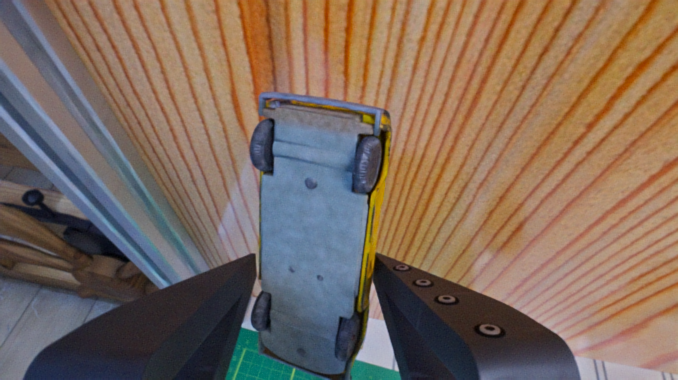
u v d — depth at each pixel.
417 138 0.161
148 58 0.150
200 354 0.107
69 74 0.151
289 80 0.147
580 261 0.222
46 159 0.170
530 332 0.075
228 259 0.314
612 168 0.157
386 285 0.125
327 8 0.120
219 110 0.167
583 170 0.160
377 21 0.121
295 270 0.122
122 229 0.232
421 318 0.094
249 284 0.133
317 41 0.131
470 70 0.130
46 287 1.076
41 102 0.140
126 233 0.237
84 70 0.158
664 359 0.337
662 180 0.158
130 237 0.242
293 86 0.149
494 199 0.187
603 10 0.107
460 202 0.194
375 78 0.139
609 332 0.306
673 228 0.182
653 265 0.213
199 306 0.089
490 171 0.171
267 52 0.138
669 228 0.183
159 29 0.137
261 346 0.141
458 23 0.117
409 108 0.148
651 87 0.124
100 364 0.065
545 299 0.274
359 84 0.143
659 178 0.157
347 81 0.143
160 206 0.236
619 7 0.106
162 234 0.258
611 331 0.304
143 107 0.174
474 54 0.125
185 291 0.098
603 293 0.251
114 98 0.173
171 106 0.171
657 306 0.254
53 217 0.577
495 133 0.152
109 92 0.170
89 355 0.066
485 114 0.145
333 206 0.109
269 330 0.137
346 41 0.129
